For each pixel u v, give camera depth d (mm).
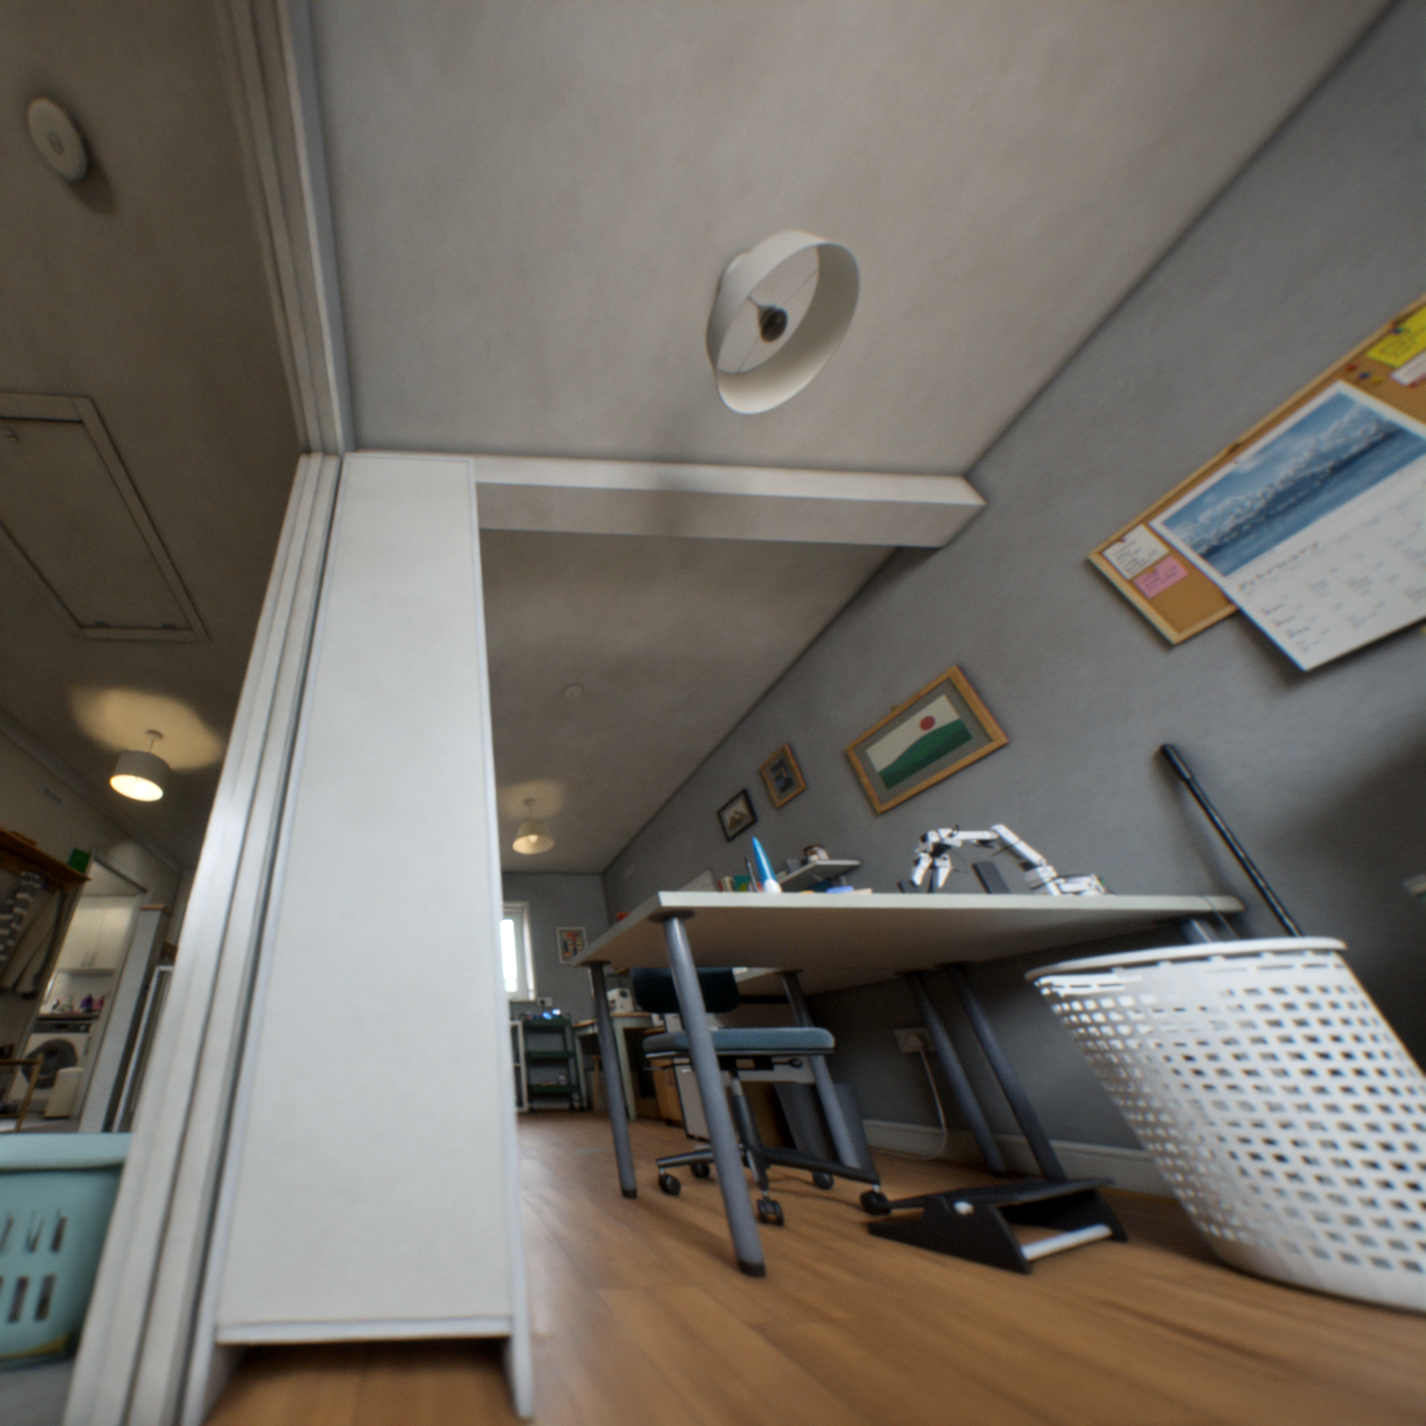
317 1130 626
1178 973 1109
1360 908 1034
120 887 5806
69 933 5487
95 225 1264
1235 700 1197
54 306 1397
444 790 873
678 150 1167
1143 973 943
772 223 1269
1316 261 1095
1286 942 853
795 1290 801
